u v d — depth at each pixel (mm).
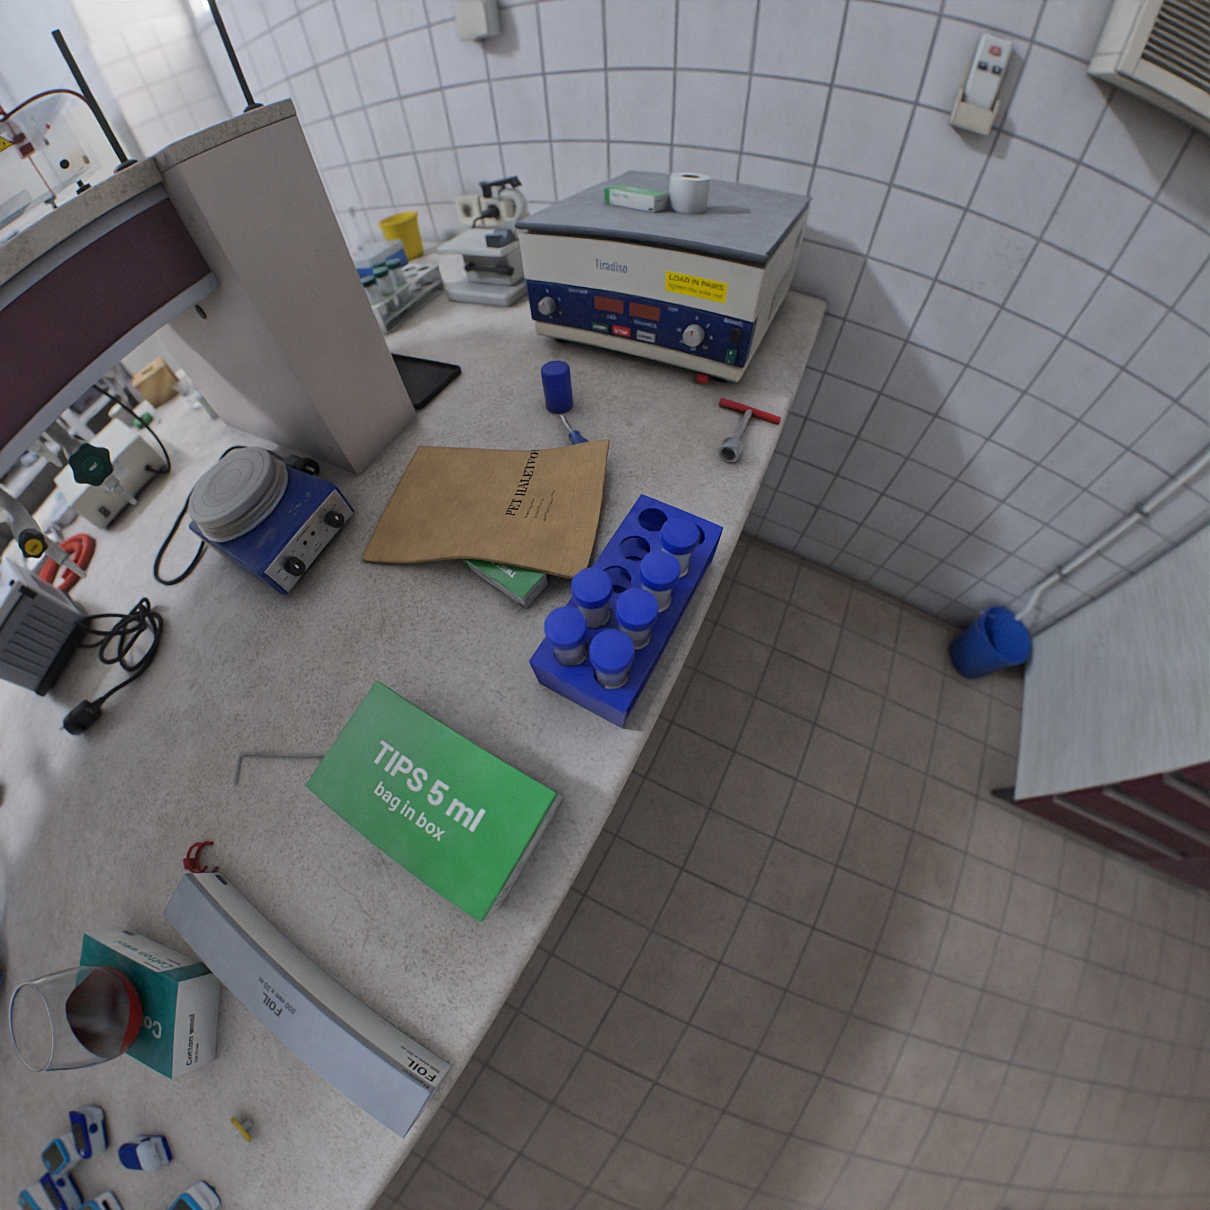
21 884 334
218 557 562
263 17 567
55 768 415
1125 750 666
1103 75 208
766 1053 844
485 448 613
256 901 348
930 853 1037
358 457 594
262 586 529
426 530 536
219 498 471
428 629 481
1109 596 866
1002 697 1223
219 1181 201
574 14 500
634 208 545
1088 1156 461
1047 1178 470
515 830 325
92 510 585
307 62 683
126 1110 222
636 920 1046
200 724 441
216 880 342
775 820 1139
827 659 1350
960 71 344
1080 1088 590
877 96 444
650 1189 683
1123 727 695
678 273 515
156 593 542
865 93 449
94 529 638
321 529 518
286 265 367
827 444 1117
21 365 221
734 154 644
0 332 193
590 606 355
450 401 676
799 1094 776
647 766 1242
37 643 435
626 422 619
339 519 520
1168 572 671
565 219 531
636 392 653
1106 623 853
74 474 288
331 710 443
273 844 376
